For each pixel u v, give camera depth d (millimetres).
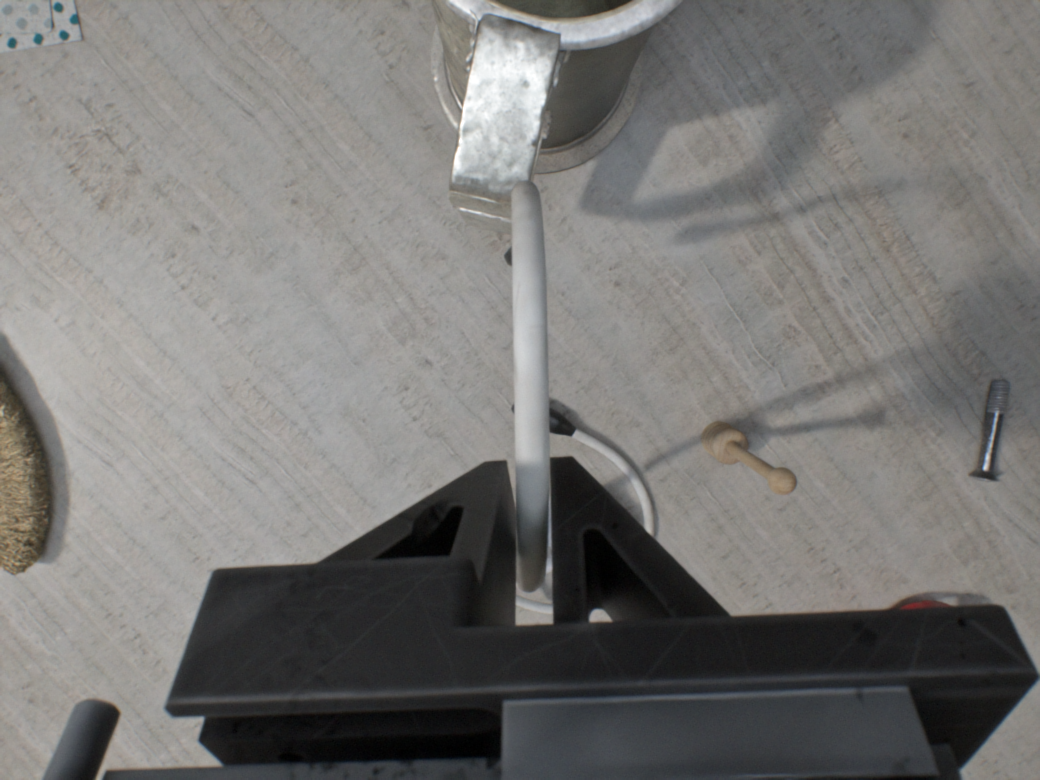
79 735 80
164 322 419
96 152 408
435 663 77
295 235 414
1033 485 437
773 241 418
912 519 439
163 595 439
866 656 73
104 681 445
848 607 445
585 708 74
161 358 422
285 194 411
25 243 413
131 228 413
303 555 437
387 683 76
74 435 426
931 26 405
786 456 433
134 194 410
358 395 426
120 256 414
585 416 429
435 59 395
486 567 97
